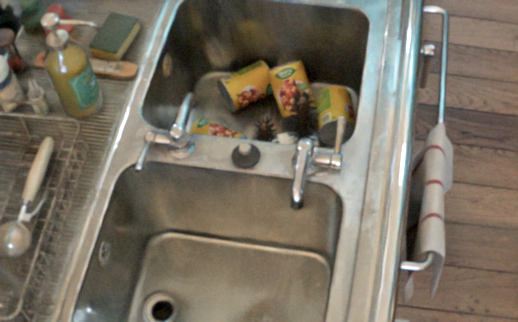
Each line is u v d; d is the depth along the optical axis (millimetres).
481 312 1923
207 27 1588
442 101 1345
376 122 1277
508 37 2458
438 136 1294
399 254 1134
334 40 1550
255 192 1303
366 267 1127
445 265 2009
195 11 1544
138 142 1309
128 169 1287
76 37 1462
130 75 1383
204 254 1448
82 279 1168
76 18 1493
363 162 1257
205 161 1278
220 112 1639
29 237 1175
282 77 1546
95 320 1230
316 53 1592
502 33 2470
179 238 1470
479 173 2165
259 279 1412
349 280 1139
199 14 1554
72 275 1172
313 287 1395
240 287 1405
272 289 1398
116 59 1406
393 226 1157
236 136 1508
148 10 1491
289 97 1552
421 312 1938
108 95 1373
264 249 1445
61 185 1269
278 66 1614
